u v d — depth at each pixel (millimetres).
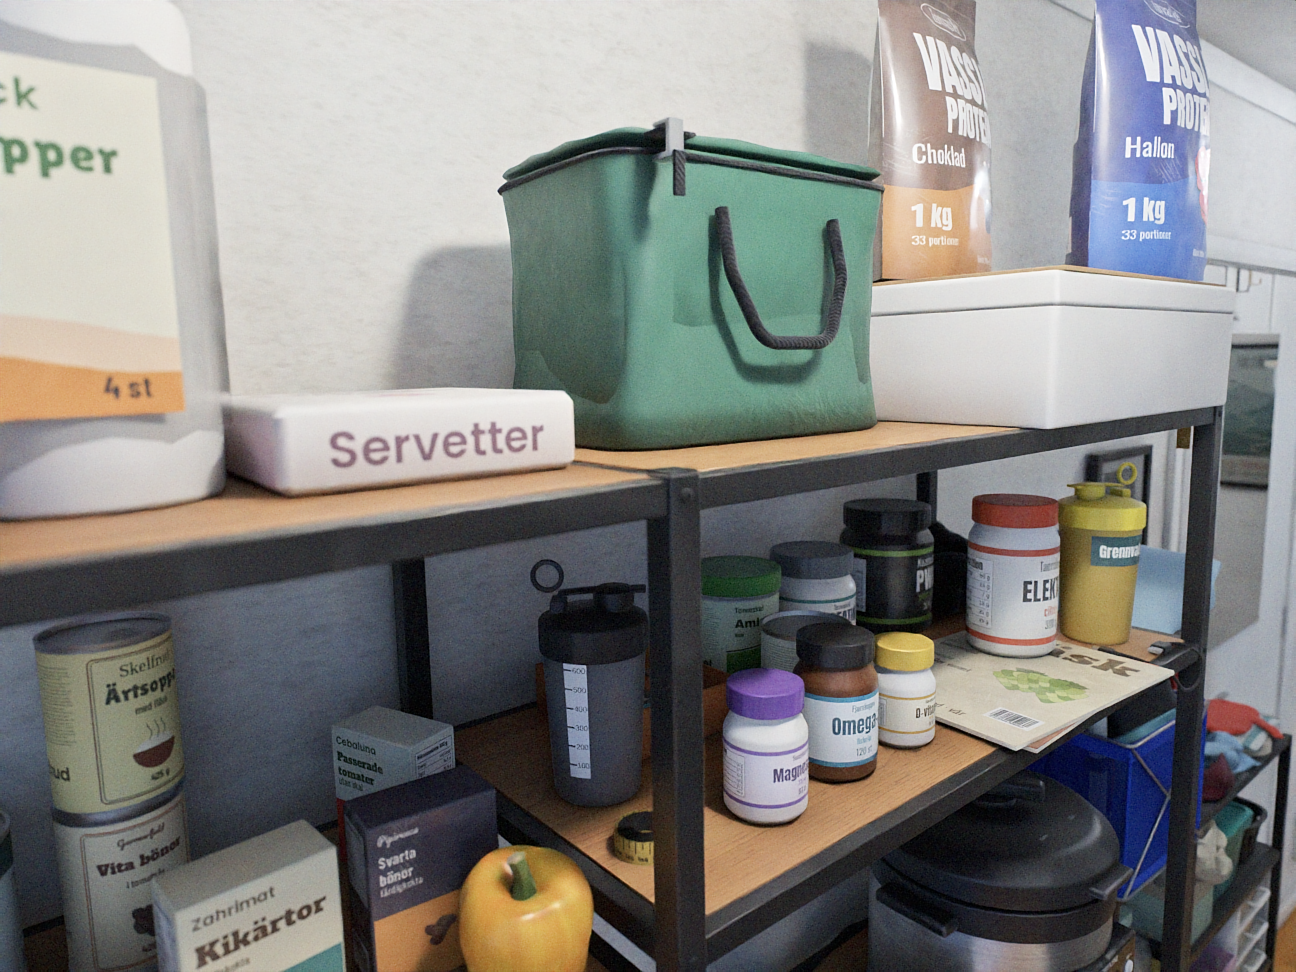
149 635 539
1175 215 829
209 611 676
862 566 1028
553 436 487
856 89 1113
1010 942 900
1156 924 1503
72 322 356
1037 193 1425
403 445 434
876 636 756
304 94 687
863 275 703
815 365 670
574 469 499
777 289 644
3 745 599
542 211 633
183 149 397
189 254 400
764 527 1075
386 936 519
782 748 606
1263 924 1731
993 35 1302
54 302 352
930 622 1048
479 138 786
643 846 570
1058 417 691
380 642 768
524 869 499
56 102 347
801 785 619
